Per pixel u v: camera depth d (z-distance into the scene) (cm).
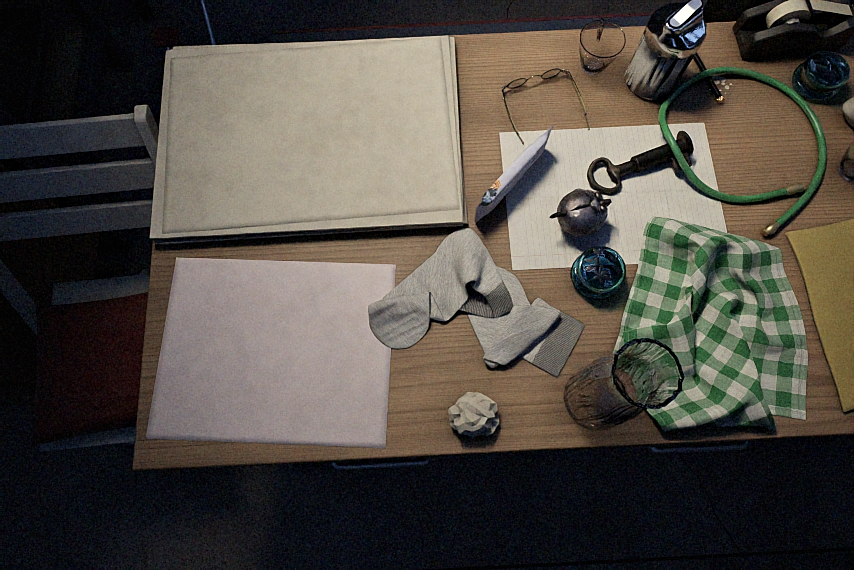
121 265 176.7
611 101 90.3
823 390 77.4
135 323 117.1
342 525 155.5
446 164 84.8
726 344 77.9
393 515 156.1
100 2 205.0
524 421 76.7
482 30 177.6
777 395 77.1
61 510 157.4
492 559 152.7
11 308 125.8
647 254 82.8
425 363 79.0
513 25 178.0
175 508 157.2
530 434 76.2
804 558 151.9
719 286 81.4
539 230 84.2
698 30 78.9
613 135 88.5
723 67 89.7
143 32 201.2
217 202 83.5
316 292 82.0
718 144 87.9
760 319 79.1
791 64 91.8
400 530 155.0
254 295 82.0
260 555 153.6
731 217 84.6
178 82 89.3
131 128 96.7
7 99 170.2
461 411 73.9
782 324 79.8
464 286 79.1
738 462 158.9
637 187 86.0
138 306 118.7
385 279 82.5
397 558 153.1
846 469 158.1
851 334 79.1
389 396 77.8
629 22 177.8
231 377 78.8
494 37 93.9
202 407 77.7
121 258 177.3
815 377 77.9
